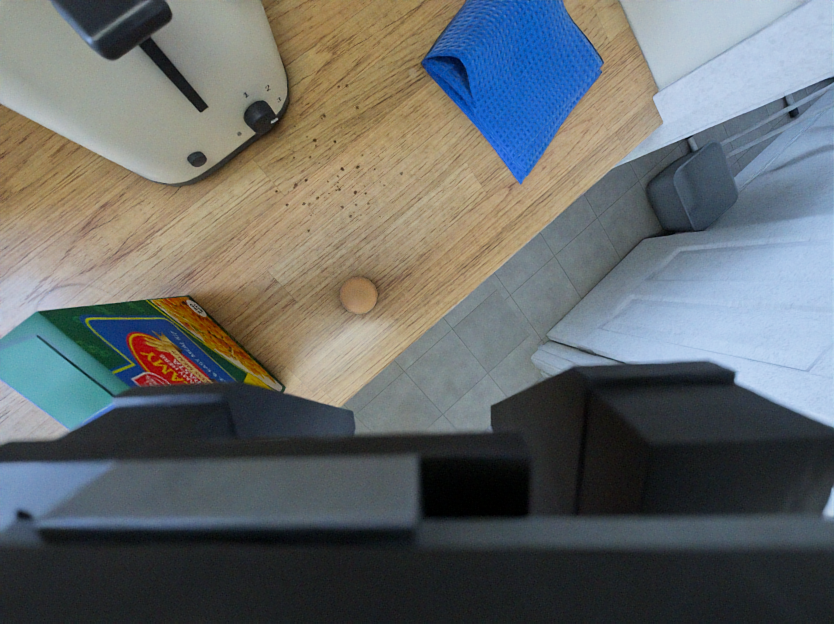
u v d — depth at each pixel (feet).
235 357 0.812
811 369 2.081
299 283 0.907
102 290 0.800
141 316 0.615
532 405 0.253
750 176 4.698
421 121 0.918
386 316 0.981
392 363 4.123
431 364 4.253
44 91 0.408
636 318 3.566
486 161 0.981
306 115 0.848
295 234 0.886
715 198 4.639
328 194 0.890
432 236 0.977
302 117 0.846
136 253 0.805
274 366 0.926
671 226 4.622
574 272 4.555
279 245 0.880
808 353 2.182
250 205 0.849
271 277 0.888
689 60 0.976
